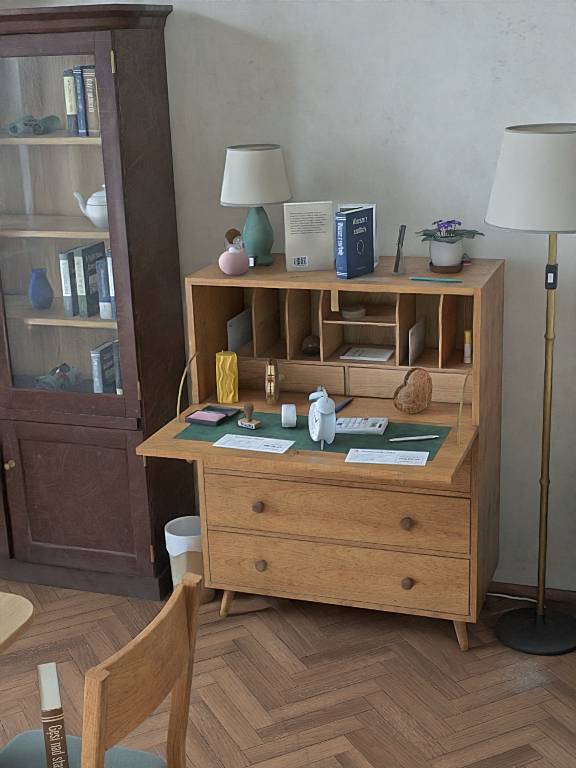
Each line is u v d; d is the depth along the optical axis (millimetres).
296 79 3503
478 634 3530
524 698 3185
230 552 3572
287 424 3187
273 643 3524
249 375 3566
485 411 3265
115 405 3623
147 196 3539
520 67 3274
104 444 3681
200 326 3424
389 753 2966
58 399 3689
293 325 3526
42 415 3728
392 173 3491
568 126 3180
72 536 3845
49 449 3769
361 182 3532
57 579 3926
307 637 3552
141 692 1880
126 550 3788
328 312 3495
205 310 3452
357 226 3219
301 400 3452
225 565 3593
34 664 3458
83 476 3756
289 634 3573
